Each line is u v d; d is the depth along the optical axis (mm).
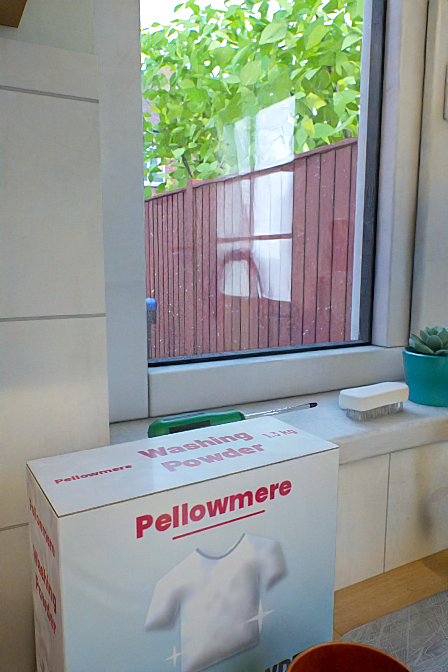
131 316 534
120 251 520
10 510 372
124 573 282
